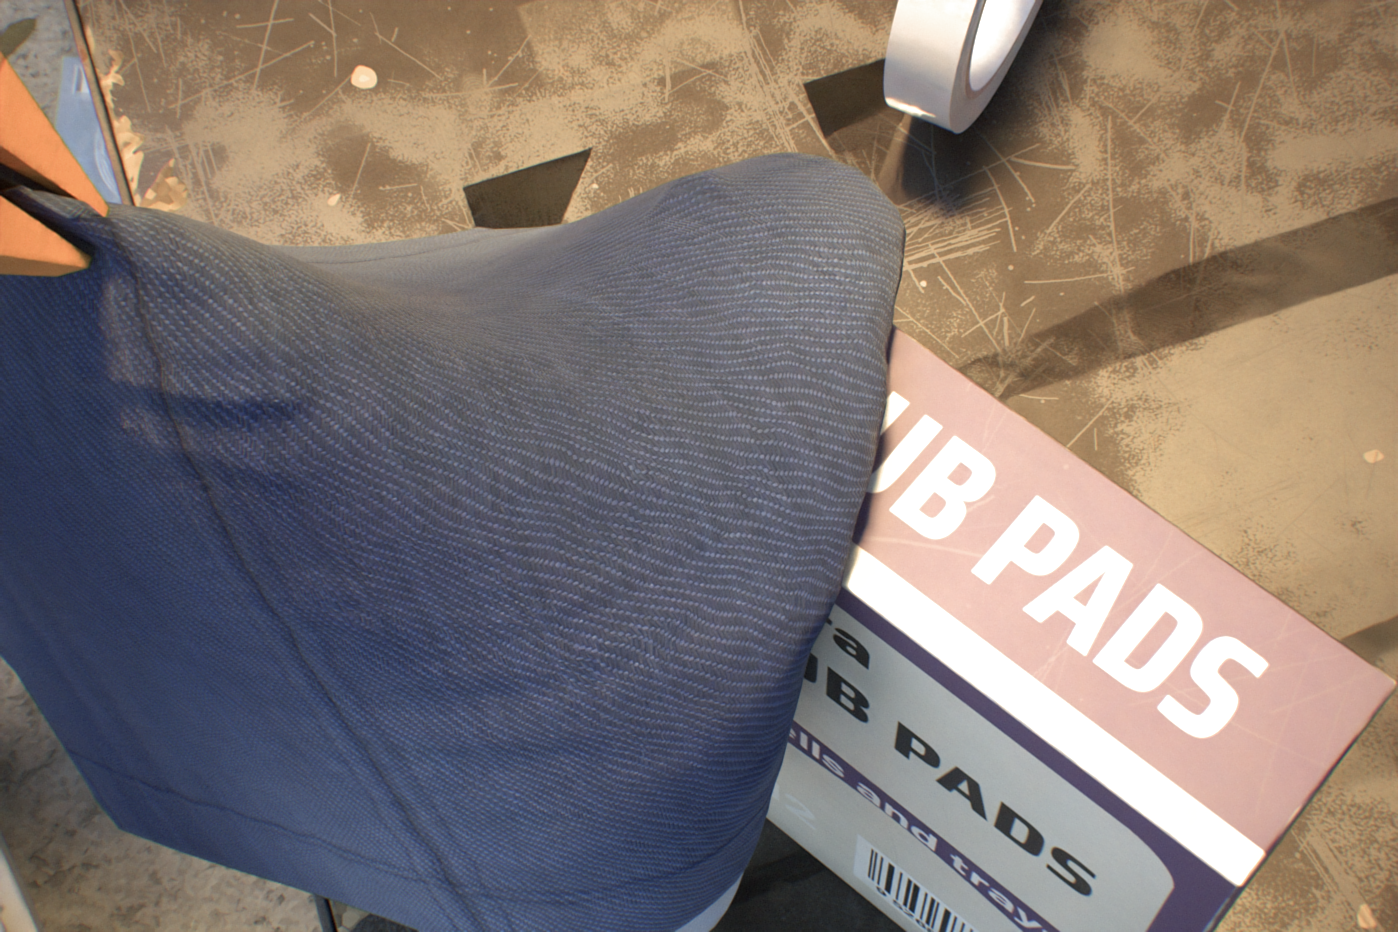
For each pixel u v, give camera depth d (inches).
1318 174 25.57
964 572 15.82
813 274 16.17
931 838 19.17
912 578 15.81
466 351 15.16
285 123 26.16
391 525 14.82
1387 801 22.79
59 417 15.59
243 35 26.63
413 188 25.79
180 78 26.42
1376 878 22.49
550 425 15.07
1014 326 24.93
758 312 15.97
